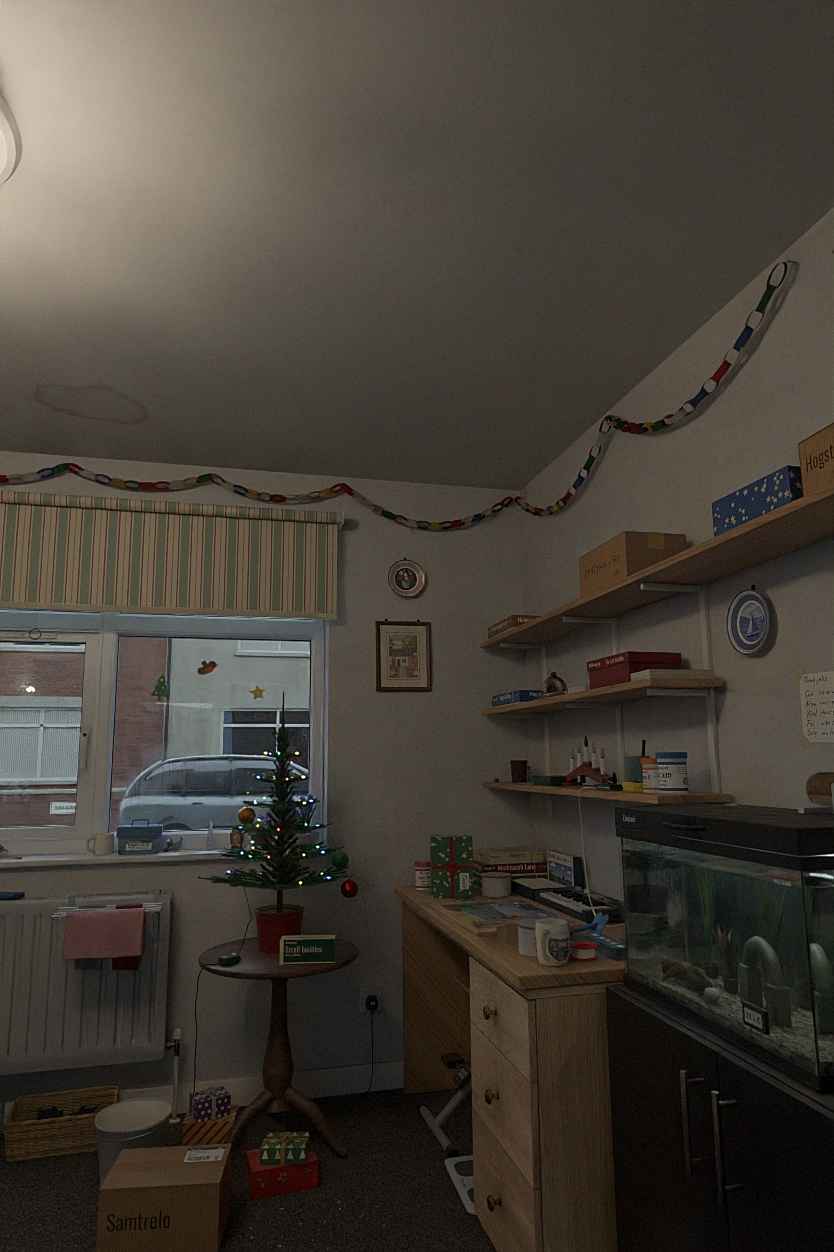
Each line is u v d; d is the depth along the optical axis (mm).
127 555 2976
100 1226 1955
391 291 1998
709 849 1469
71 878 2815
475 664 3318
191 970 2862
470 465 3190
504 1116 1886
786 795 1797
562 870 2811
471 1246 1997
